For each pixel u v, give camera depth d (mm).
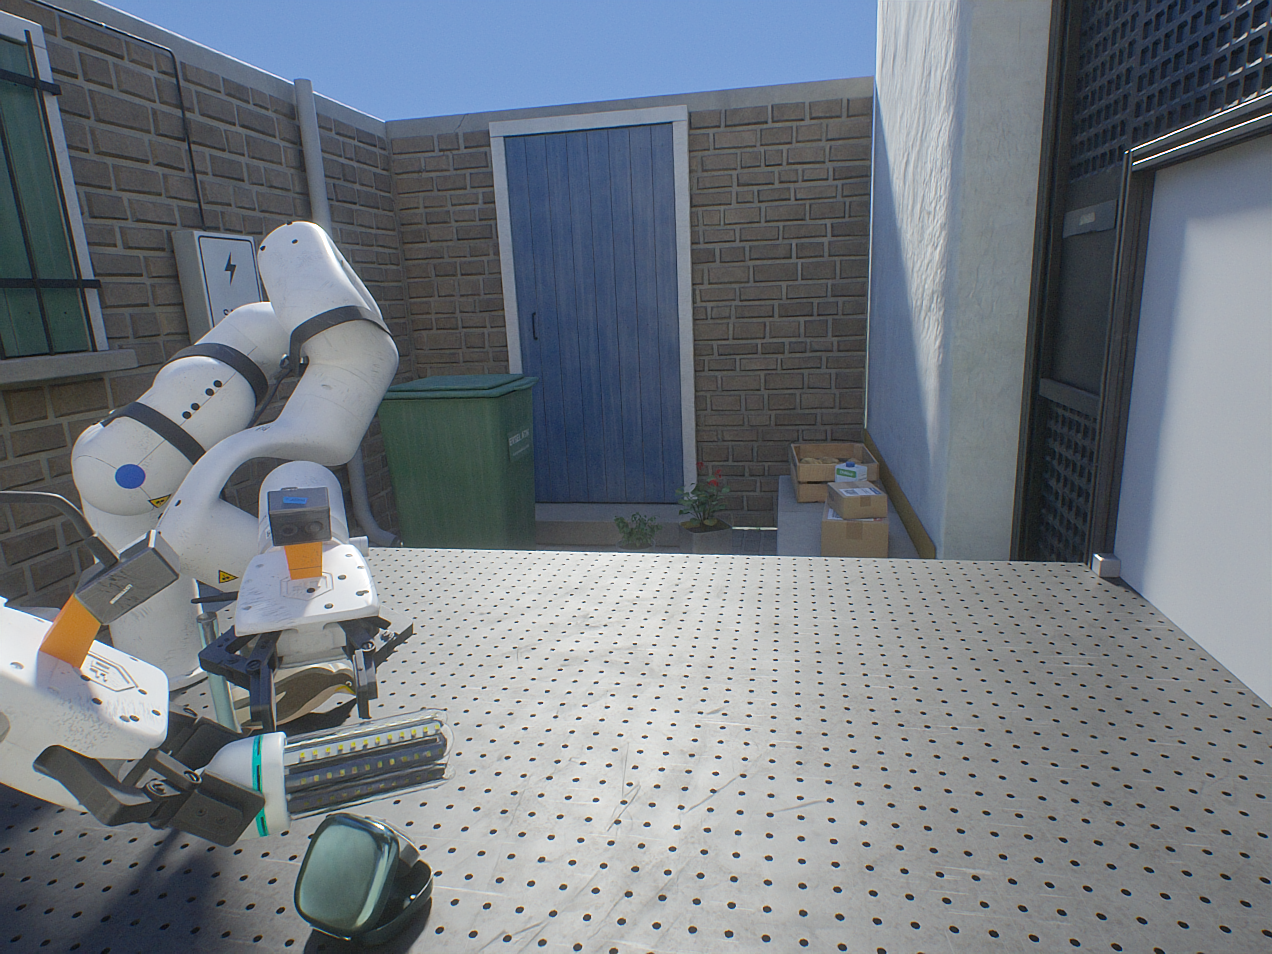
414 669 904
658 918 527
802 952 495
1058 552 1734
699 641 945
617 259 3828
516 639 973
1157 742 701
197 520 673
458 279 4057
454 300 4086
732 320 3850
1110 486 1094
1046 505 1807
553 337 3985
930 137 2145
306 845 614
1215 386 847
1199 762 670
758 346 3858
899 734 731
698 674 863
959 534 2000
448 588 1158
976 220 1813
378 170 3868
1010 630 938
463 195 3930
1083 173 1589
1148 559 1003
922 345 2270
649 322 3876
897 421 2765
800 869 566
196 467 709
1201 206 876
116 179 2348
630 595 1100
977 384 1902
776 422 3923
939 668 853
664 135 3647
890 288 2947
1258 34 1002
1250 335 783
